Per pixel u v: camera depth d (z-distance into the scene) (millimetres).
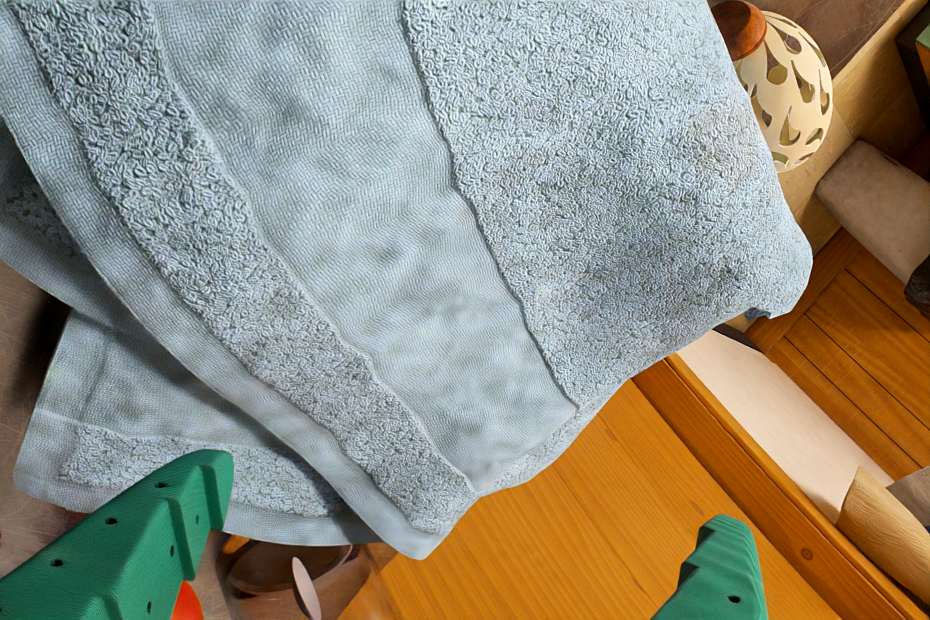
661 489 979
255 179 110
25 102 82
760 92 193
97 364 112
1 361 107
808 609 957
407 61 121
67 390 109
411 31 118
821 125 210
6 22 76
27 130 83
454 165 141
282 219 117
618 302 194
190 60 95
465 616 464
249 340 126
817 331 2331
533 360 191
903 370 2178
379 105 121
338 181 123
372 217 133
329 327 138
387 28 115
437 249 150
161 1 89
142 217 100
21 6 77
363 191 128
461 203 148
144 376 121
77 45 84
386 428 170
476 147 143
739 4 194
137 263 103
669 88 164
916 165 2448
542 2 135
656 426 1200
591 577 647
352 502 172
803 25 250
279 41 103
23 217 93
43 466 109
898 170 2074
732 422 1261
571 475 812
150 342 116
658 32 158
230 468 83
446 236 150
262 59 103
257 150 108
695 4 167
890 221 2011
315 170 118
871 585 1029
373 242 136
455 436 181
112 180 94
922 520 1461
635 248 183
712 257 190
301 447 157
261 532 158
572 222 172
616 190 170
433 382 172
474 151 143
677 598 77
